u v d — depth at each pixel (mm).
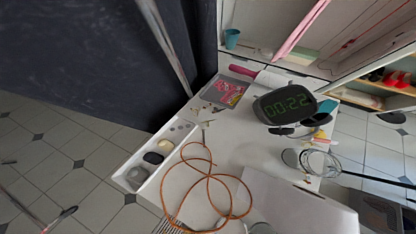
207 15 178
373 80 863
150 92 210
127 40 127
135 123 204
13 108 1163
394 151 963
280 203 142
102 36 107
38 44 85
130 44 131
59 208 781
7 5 69
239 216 169
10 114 1130
